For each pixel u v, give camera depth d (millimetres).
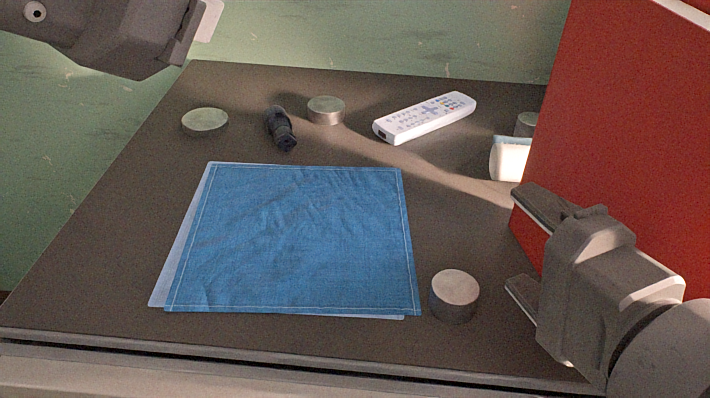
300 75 1009
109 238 645
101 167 1243
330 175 759
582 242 344
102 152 1217
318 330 550
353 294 587
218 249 634
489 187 755
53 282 588
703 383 274
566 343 377
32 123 1186
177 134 831
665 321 301
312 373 531
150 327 546
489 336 553
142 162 770
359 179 754
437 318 569
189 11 175
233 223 671
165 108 892
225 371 529
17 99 1153
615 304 320
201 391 513
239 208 694
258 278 600
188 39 177
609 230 345
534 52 997
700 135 384
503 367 525
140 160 773
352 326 556
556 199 394
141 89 1113
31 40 1069
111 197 705
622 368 307
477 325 563
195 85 960
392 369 524
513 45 992
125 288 585
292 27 1007
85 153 1223
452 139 851
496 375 521
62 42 170
